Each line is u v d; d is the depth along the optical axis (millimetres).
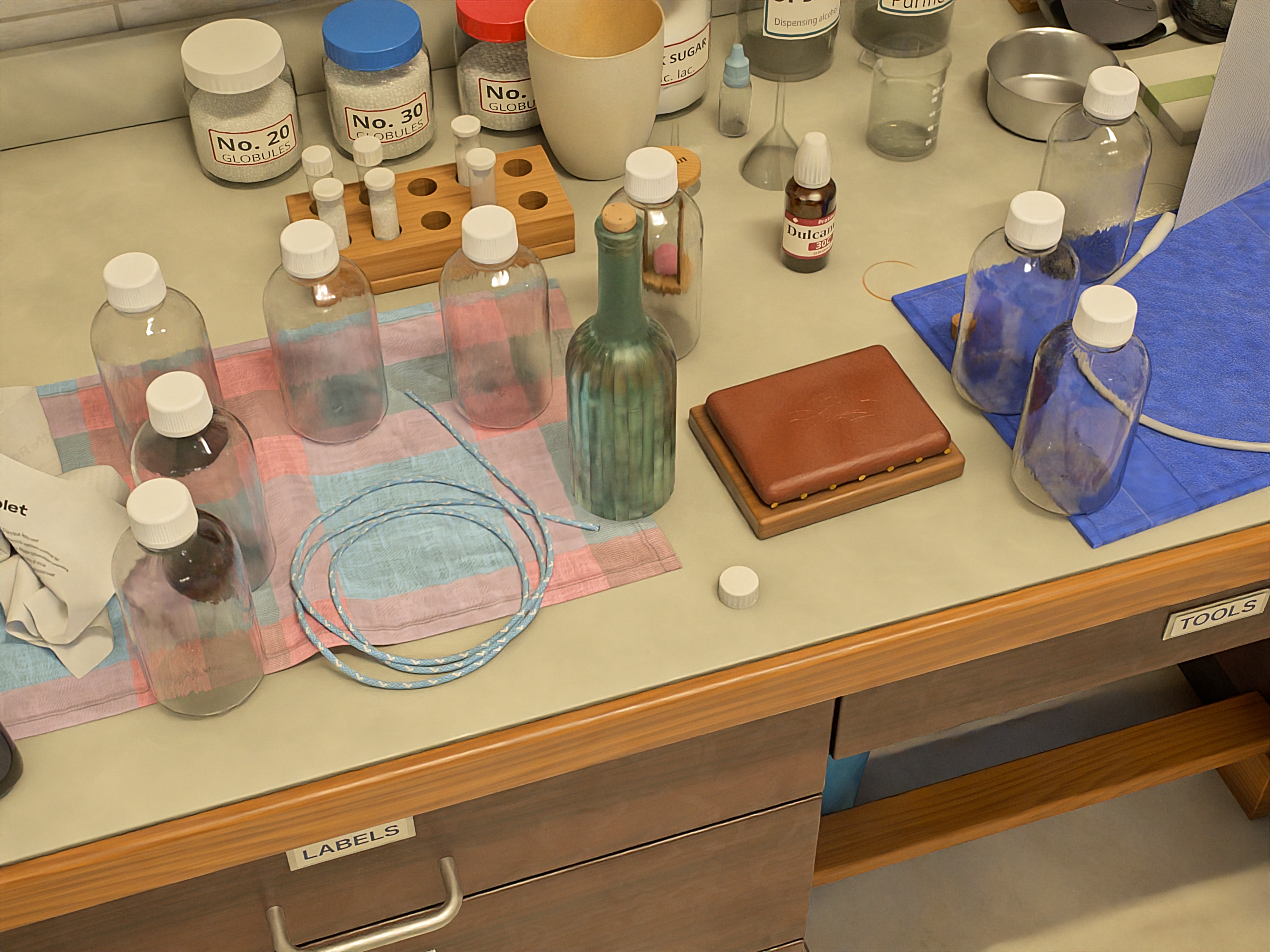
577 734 920
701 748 1004
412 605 967
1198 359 1091
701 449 1048
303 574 968
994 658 1036
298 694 929
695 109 1277
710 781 1032
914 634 956
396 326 1121
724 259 1165
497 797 974
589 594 973
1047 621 987
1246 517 1009
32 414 1014
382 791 901
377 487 1023
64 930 932
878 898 1813
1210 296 1130
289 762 900
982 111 1273
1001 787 1755
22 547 954
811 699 967
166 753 905
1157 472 1027
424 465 1038
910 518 1010
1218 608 1072
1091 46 1268
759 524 989
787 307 1132
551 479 1031
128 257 957
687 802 1040
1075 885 1822
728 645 949
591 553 992
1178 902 1809
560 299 1137
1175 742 1790
